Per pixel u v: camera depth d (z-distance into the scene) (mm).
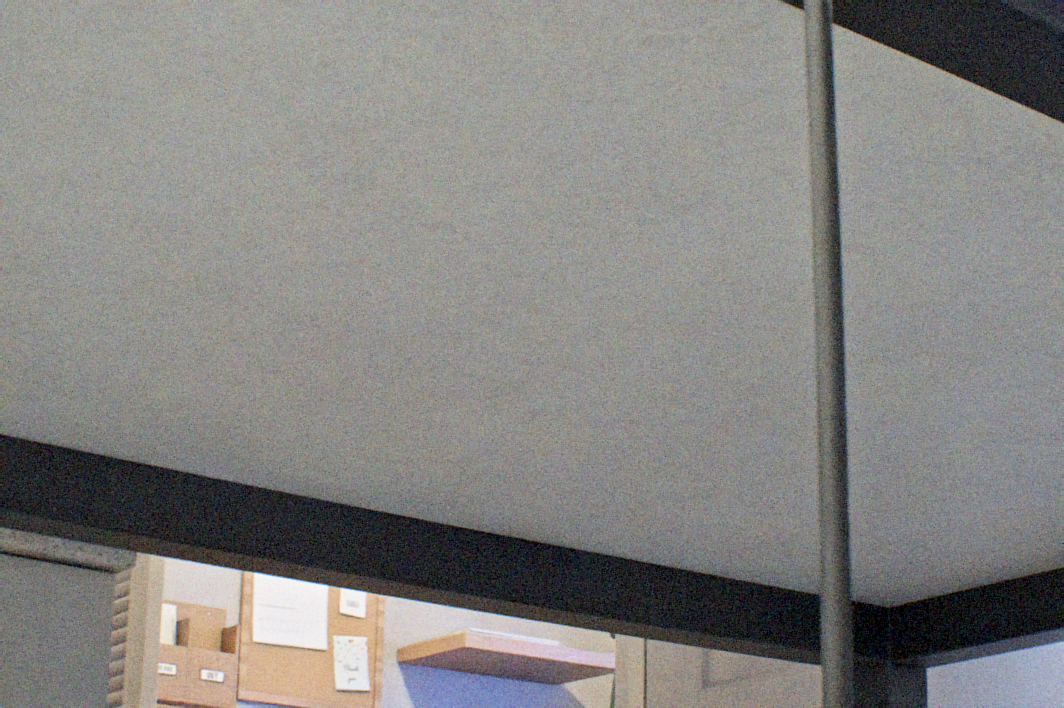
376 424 1154
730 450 1191
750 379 1065
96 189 841
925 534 1379
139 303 972
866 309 962
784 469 1228
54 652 1581
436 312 977
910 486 1262
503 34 707
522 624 5590
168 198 850
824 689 378
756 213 854
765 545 1414
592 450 1196
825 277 403
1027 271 910
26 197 850
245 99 759
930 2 584
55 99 759
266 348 1032
